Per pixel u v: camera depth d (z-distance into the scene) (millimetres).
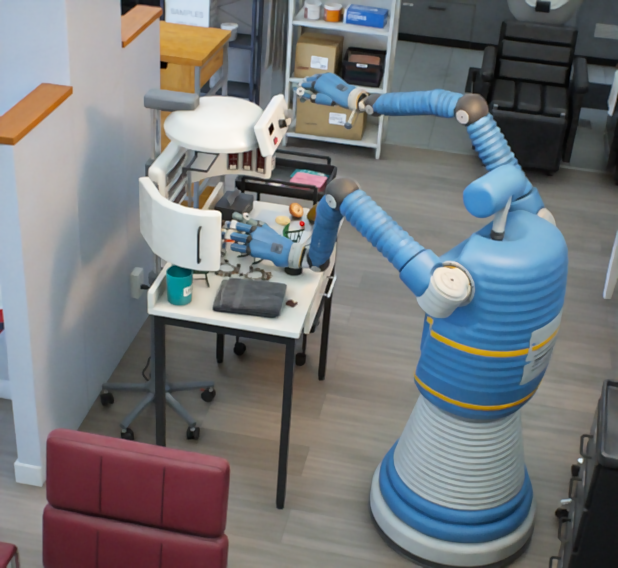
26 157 3260
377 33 6141
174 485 2425
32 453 3783
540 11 6597
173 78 5106
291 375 3507
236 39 6542
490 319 3128
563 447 4232
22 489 3828
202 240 3348
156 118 3588
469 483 3501
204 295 3554
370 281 5263
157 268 3896
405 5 8414
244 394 4400
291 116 3601
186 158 3788
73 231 3755
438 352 3270
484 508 3537
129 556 2520
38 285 3515
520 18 6769
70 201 3681
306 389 4457
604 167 6669
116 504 2475
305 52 6316
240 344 4625
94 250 4003
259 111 3564
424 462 3546
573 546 3155
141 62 4201
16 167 3199
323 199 3300
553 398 4513
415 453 3582
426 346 3308
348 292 5159
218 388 4424
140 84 4232
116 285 4332
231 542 3667
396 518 3647
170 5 6455
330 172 4432
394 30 6401
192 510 2443
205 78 5268
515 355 3198
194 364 4561
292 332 3400
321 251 3500
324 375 4502
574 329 4998
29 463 3811
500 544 3576
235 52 6761
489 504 3545
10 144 3136
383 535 3695
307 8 6210
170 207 3333
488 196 3101
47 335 3665
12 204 3258
